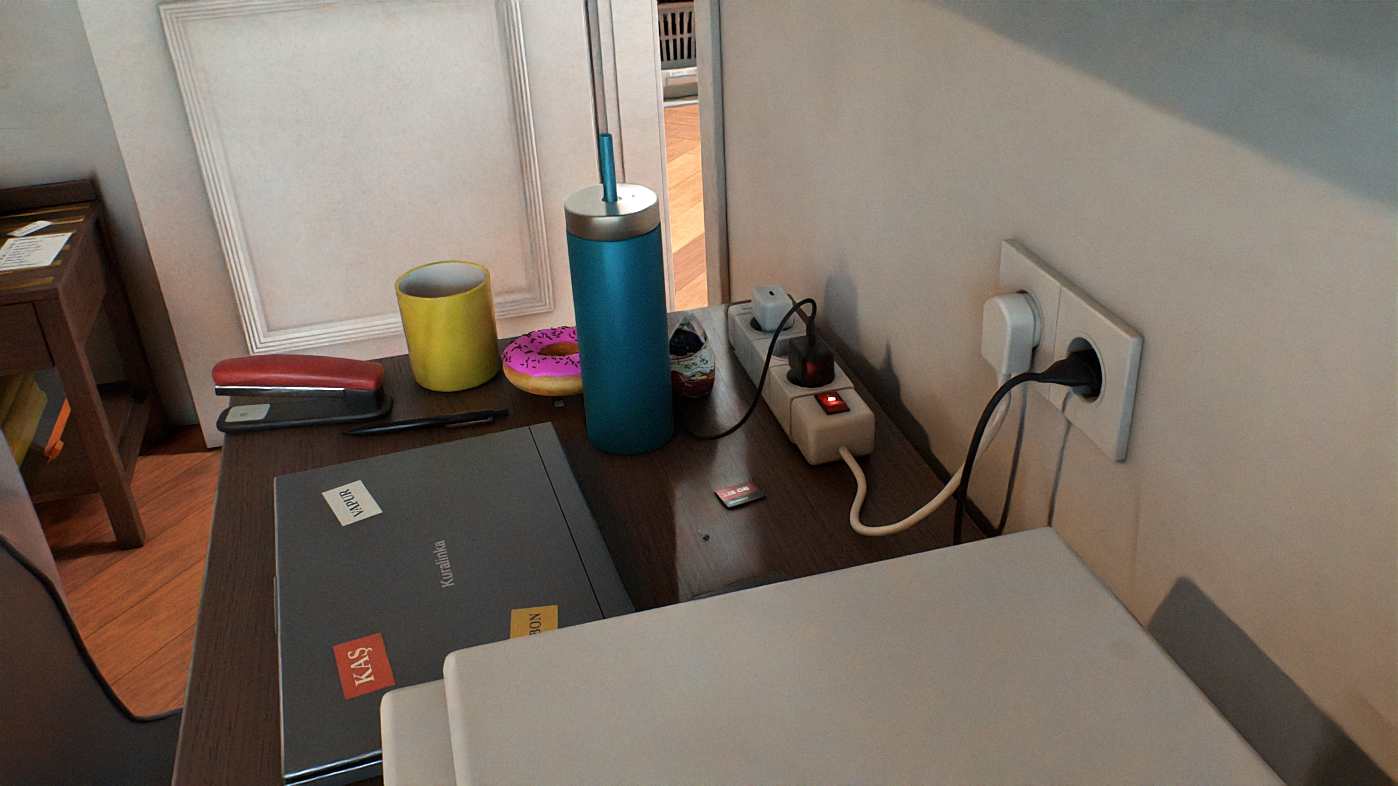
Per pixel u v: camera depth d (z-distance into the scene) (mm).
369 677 733
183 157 2173
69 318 1961
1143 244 658
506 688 505
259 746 716
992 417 877
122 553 2158
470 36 2203
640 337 929
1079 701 484
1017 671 501
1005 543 577
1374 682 541
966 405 917
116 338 2365
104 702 1052
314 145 2220
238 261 2275
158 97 2115
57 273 1967
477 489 907
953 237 890
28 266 1988
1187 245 620
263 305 2336
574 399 1062
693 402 1048
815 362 965
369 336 2409
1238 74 561
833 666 508
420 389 1090
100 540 2196
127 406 2355
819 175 1157
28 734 939
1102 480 741
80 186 2239
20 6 2105
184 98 2110
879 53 967
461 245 2384
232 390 1026
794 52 1168
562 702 497
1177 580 680
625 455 978
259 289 2319
